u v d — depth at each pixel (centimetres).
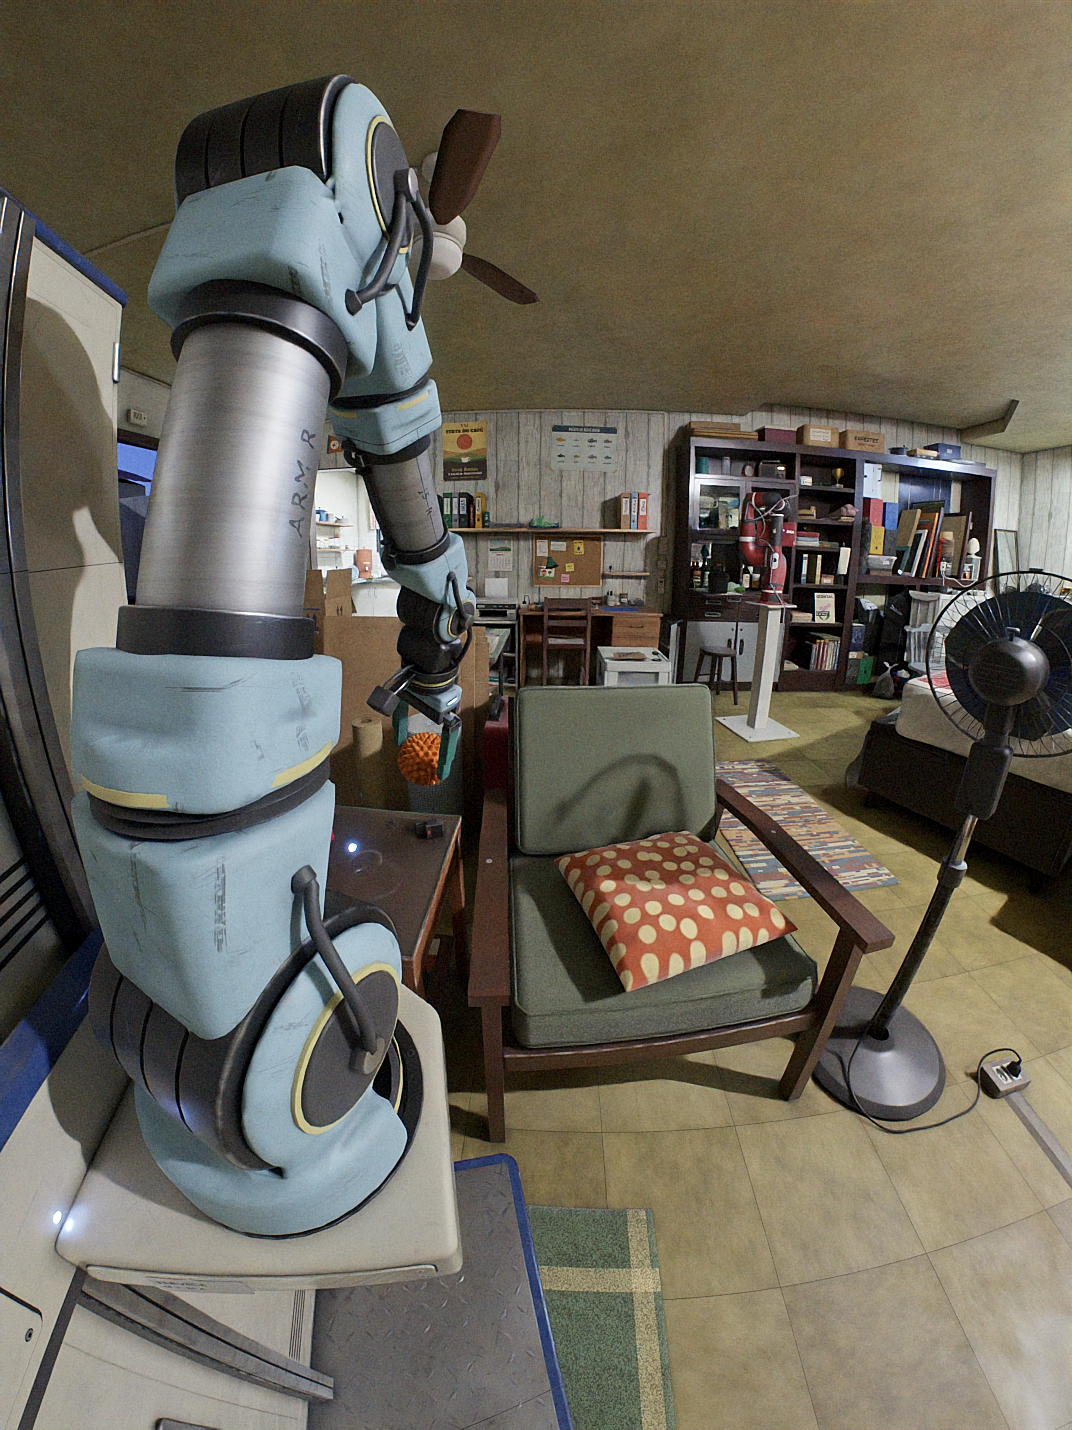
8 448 16.0
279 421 14.5
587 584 396.9
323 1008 13.4
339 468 391.4
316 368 15.8
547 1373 25.8
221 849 11.5
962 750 138.2
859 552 341.2
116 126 73.3
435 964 96.4
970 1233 36.2
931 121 71.6
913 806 158.7
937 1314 26.8
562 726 114.0
